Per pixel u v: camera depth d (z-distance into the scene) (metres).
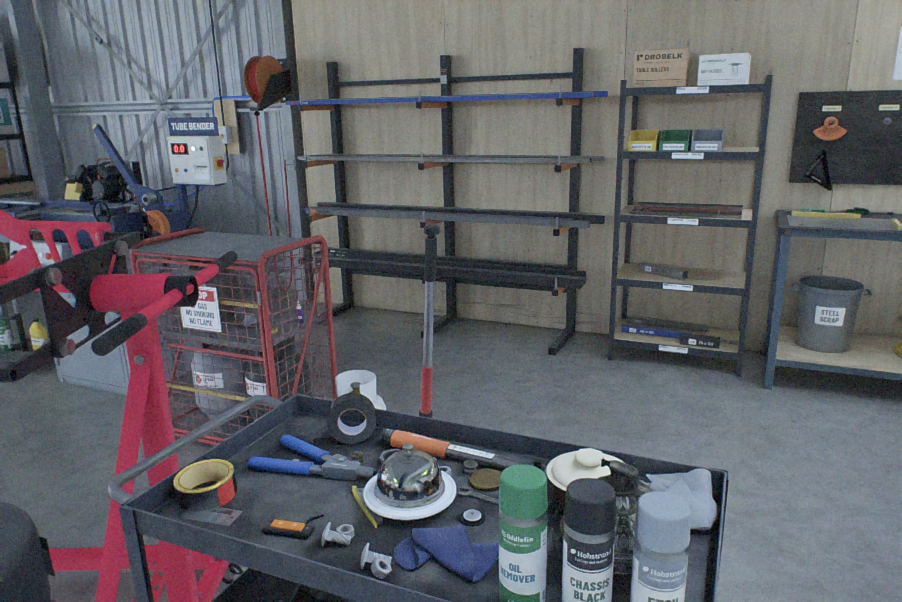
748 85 3.409
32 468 2.999
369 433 1.412
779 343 3.765
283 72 4.932
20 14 6.052
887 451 2.978
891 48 3.507
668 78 3.619
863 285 3.566
